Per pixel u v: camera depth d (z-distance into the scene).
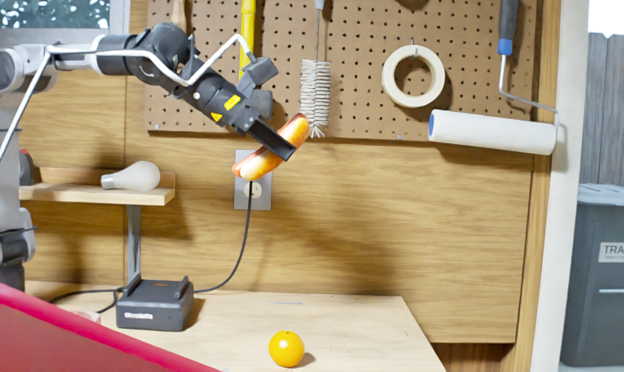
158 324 1.059
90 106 1.272
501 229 1.334
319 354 1.001
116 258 1.311
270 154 0.923
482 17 1.257
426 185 1.317
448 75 1.268
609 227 3.220
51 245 1.302
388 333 1.109
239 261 1.244
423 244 1.332
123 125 1.279
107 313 1.137
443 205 1.323
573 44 1.280
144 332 1.055
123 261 1.313
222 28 1.241
